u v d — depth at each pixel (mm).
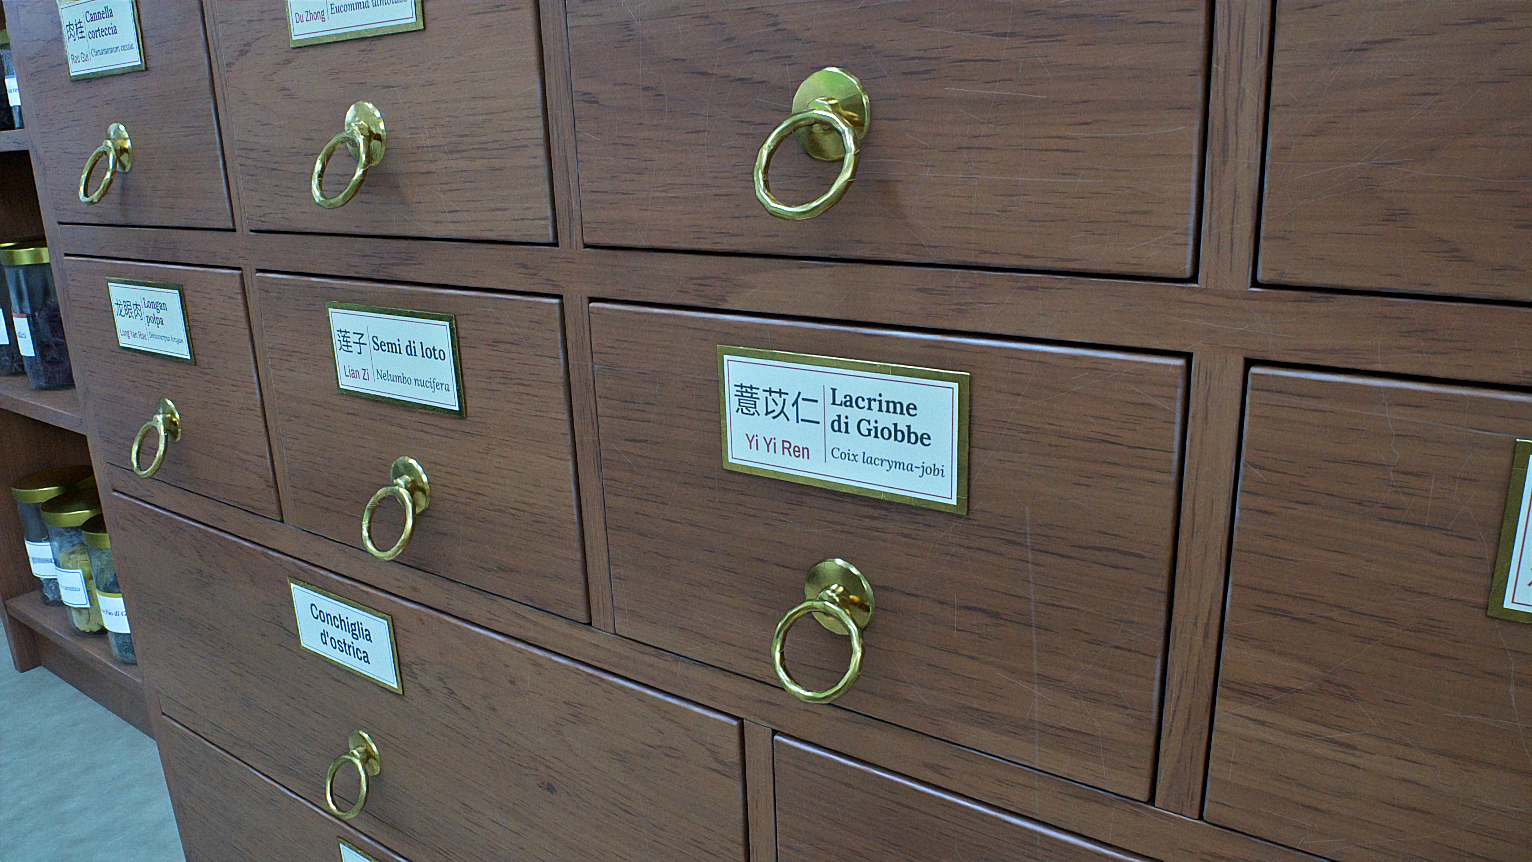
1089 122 338
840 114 377
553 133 475
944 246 378
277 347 648
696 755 520
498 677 599
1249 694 354
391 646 655
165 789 1285
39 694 1515
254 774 827
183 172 663
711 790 520
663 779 539
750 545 466
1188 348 340
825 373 418
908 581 423
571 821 594
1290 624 340
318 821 782
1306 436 324
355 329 592
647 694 530
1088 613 381
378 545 637
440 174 522
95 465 864
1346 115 296
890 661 438
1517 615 300
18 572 1556
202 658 828
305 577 698
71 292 805
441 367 556
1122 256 343
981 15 349
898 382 400
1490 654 308
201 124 637
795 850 497
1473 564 305
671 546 494
